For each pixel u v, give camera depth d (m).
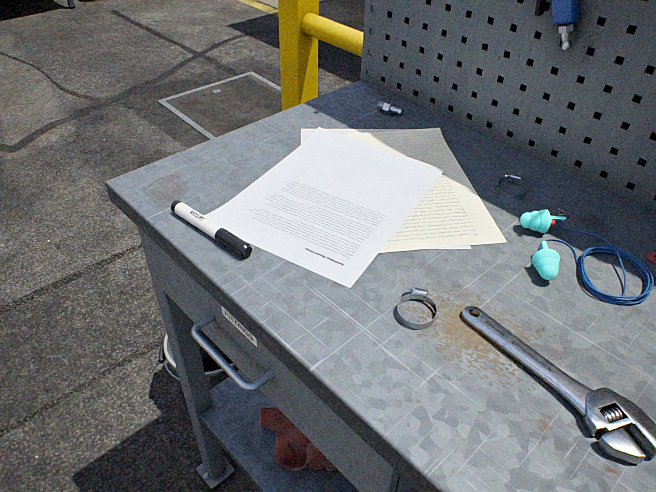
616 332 0.552
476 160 0.800
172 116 2.661
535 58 0.741
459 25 0.804
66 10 3.820
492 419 0.472
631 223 0.692
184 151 0.798
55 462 1.311
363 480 0.564
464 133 0.861
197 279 0.629
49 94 2.813
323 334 0.540
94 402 1.439
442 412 0.476
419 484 0.446
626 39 0.647
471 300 0.581
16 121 2.587
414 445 0.452
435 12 0.824
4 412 1.407
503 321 0.559
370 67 0.976
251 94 2.863
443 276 0.608
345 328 0.547
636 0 0.621
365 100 0.942
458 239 0.657
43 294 1.729
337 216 0.685
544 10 0.702
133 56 3.223
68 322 1.644
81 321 1.648
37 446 1.341
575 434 0.463
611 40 0.659
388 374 0.505
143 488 1.268
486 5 0.758
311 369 0.508
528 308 0.574
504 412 0.478
